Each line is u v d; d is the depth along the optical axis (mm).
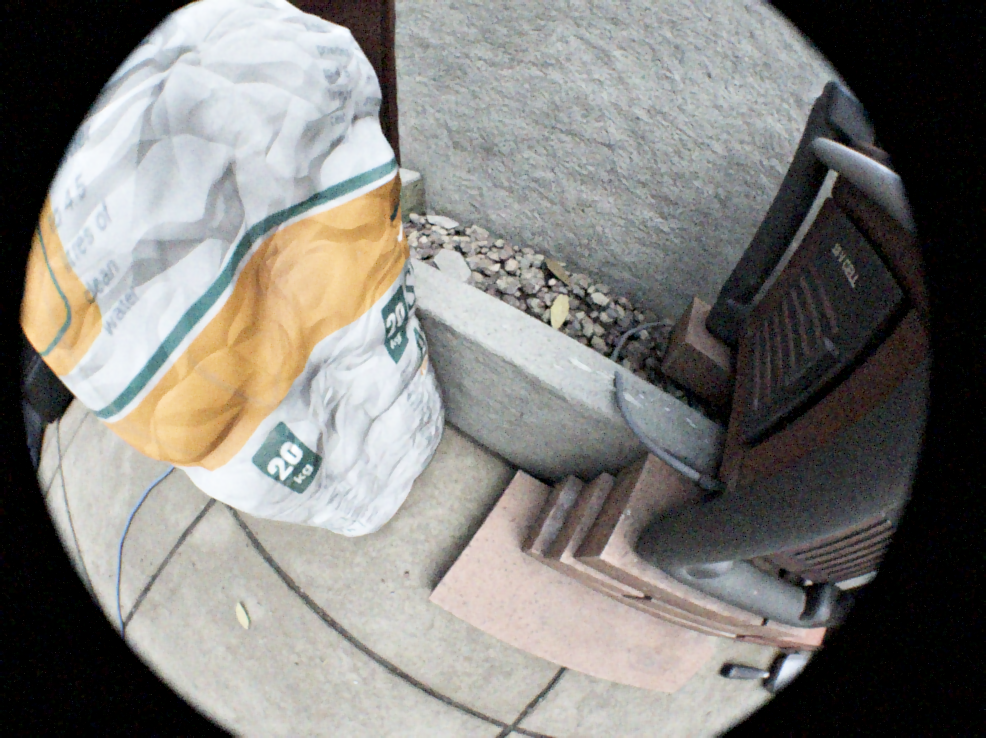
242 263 97
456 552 390
